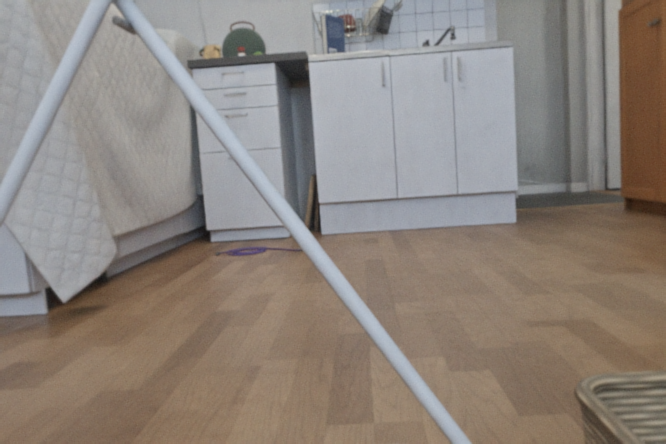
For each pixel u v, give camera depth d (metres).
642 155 2.859
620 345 1.004
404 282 1.643
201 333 1.259
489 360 0.974
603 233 2.317
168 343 1.200
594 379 0.453
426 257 2.035
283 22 3.329
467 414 0.776
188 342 1.198
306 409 0.827
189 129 2.781
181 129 2.679
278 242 2.729
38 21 1.525
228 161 2.800
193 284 1.827
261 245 2.662
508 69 2.731
